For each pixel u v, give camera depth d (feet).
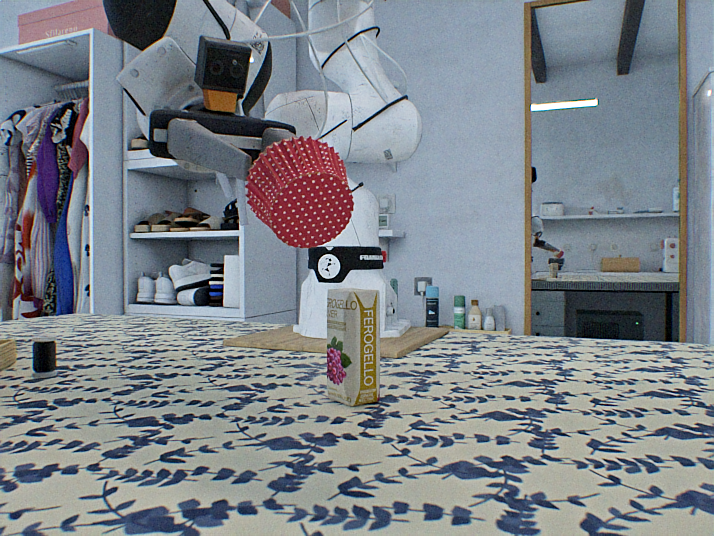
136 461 1.180
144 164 7.595
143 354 2.522
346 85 3.034
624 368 2.181
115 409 1.591
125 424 1.446
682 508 0.946
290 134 1.577
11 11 10.704
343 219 1.192
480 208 7.424
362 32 2.868
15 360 2.278
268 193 1.124
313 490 1.036
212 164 1.320
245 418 1.508
